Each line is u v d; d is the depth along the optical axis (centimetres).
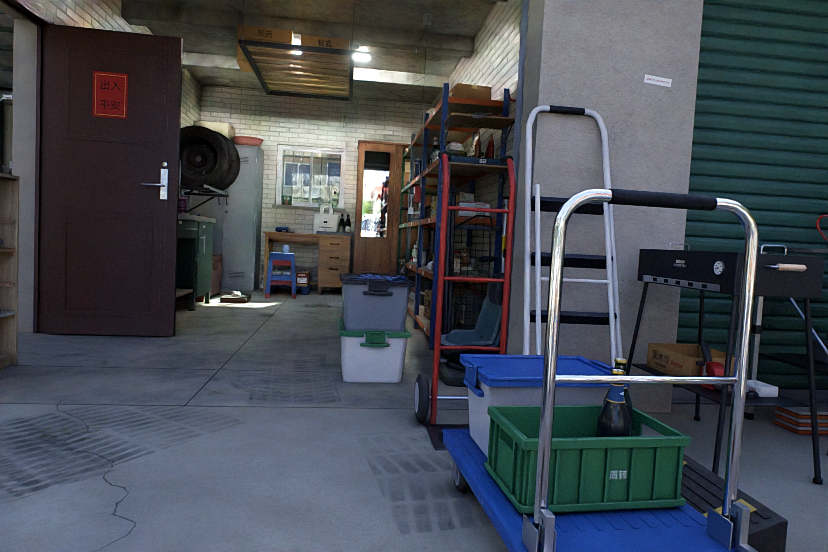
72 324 369.5
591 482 123.6
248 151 690.9
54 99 359.1
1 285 283.2
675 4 252.2
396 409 246.9
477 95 396.2
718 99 277.4
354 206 757.6
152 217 372.9
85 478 164.3
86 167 364.7
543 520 103.9
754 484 185.6
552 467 121.5
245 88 730.1
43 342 343.9
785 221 285.1
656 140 255.2
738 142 279.1
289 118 739.8
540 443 106.2
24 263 370.8
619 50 250.3
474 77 498.2
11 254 282.9
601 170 252.8
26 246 370.3
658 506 126.4
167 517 144.7
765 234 284.1
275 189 743.3
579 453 122.6
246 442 199.0
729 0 273.8
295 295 648.7
